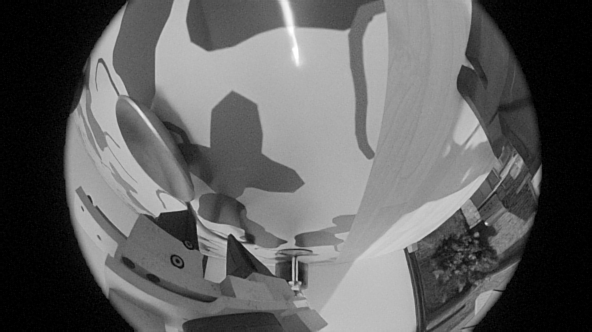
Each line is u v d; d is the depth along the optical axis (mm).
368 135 68
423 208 142
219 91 50
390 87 51
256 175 87
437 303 1164
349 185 95
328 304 308
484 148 71
